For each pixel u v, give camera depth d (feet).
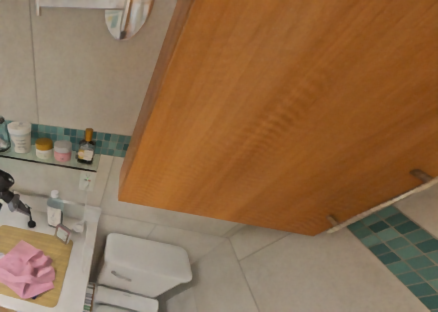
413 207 1.175
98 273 3.559
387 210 1.275
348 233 1.439
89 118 1.846
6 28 1.476
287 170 1.260
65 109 1.837
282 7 0.782
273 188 1.377
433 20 0.721
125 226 2.988
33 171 2.571
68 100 1.767
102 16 1.299
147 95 1.472
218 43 0.902
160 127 1.251
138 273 2.847
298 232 1.618
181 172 1.460
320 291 1.526
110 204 2.692
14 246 2.652
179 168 1.439
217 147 1.258
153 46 1.350
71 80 1.637
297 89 0.955
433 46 0.764
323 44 0.828
